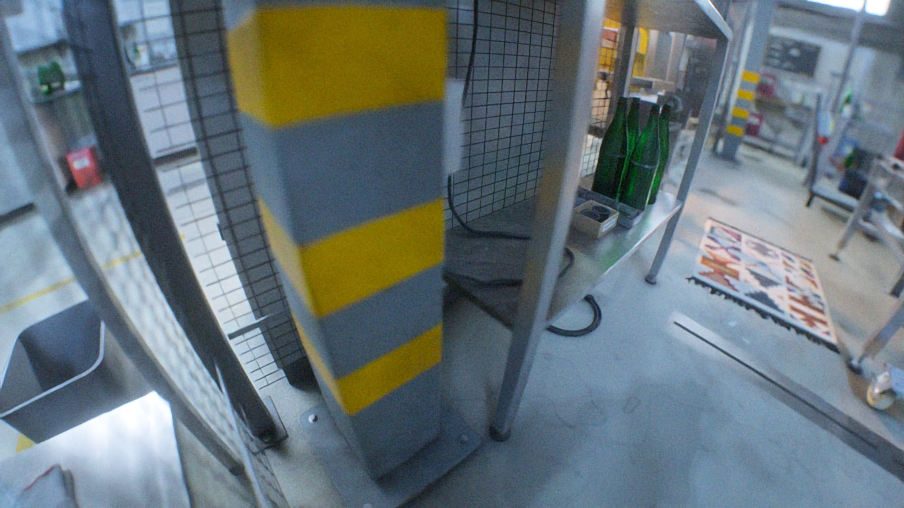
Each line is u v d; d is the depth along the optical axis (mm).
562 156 365
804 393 715
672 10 543
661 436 692
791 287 1154
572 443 705
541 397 819
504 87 830
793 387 741
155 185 382
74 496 273
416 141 331
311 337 434
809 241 1542
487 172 935
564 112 341
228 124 476
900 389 502
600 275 658
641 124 1202
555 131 360
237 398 618
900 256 746
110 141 302
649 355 914
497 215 872
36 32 1670
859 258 1378
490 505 596
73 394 393
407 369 498
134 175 355
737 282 1197
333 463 647
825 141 1859
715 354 892
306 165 269
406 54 278
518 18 688
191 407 498
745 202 2005
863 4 1501
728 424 687
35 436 350
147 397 428
